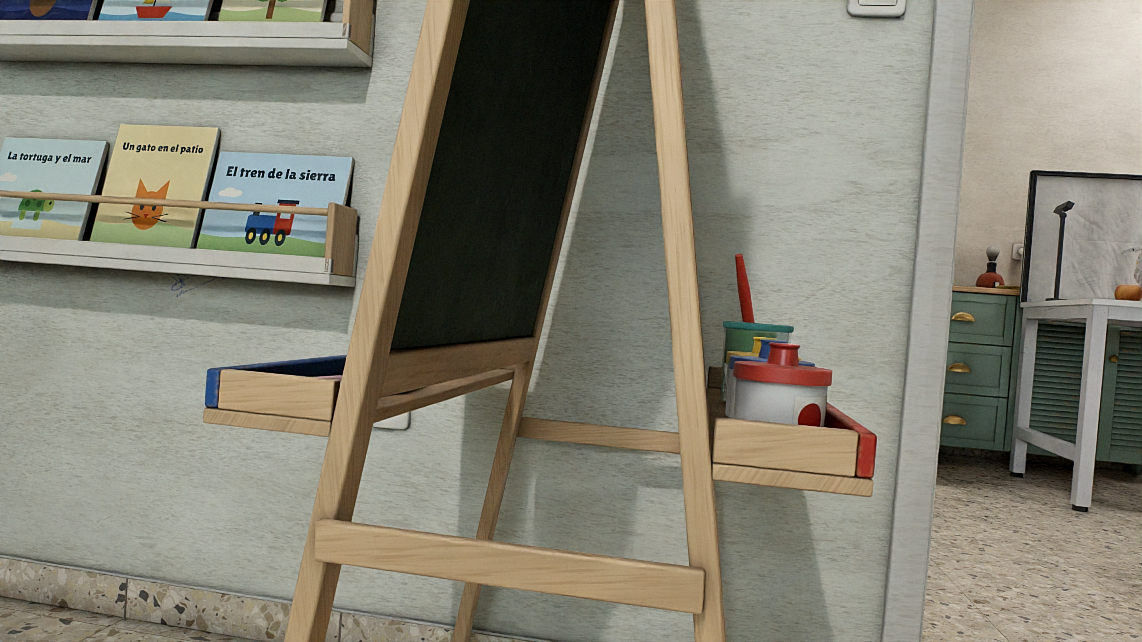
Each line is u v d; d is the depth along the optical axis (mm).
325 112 1306
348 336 1300
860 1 1152
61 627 1303
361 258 1296
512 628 1254
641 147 1218
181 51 1275
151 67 1361
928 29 1146
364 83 1294
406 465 1284
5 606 1364
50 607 1376
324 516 577
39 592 1389
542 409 1245
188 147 1328
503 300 924
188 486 1351
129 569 1371
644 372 1218
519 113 807
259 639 1316
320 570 578
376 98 1291
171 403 1356
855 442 516
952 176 1130
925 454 1137
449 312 739
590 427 1153
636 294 1220
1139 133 3889
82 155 1365
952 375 3663
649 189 1216
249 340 1331
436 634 1263
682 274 533
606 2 1085
